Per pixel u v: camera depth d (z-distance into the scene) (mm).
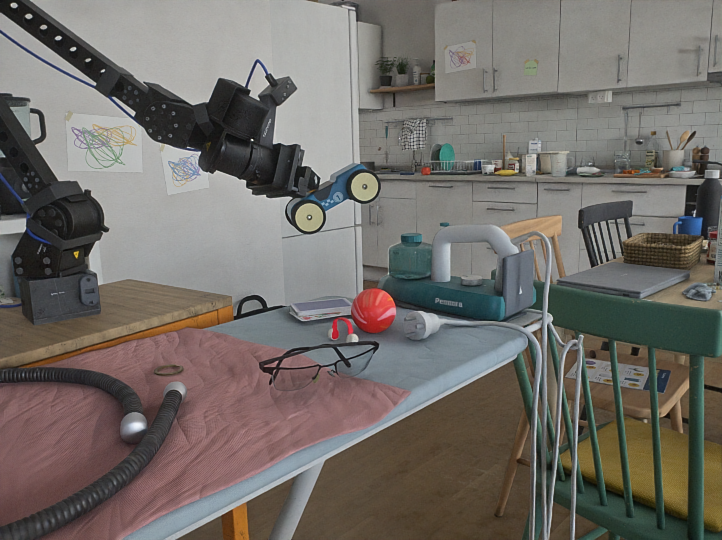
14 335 882
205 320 1043
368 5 5531
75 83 2306
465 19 4549
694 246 1843
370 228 5162
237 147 865
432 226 4738
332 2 5804
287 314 944
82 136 2345
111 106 2415
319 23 3219
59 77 2262
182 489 460
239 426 561
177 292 1123
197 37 2655
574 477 958
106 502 447
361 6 5585
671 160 3878
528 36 4252
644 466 1259
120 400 609
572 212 3987
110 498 451
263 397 628
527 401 1261
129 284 1203
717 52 3529
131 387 665
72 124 2313
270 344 801
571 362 1937
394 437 2469
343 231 3523
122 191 2485
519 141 4768
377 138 5696
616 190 3740
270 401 618
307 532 1873
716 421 2532
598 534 1515
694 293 1536
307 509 1993
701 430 964
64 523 414
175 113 856
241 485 480
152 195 2583
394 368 703
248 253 2983
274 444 527
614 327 977
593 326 1004
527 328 888
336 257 3504
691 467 1000
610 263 1872
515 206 4247
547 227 2044
